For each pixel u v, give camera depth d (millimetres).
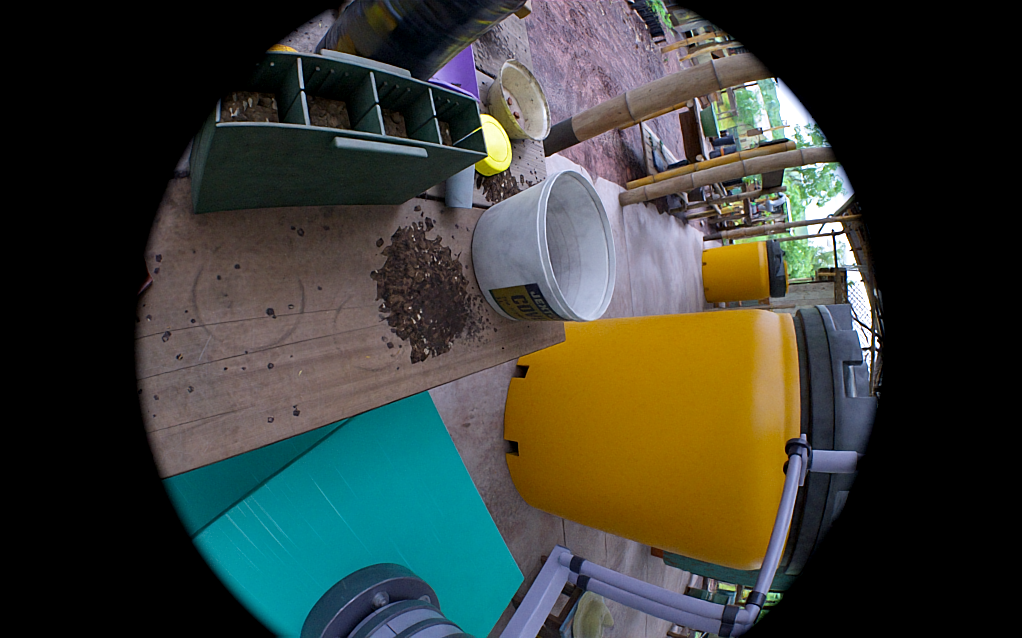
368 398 282
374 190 249
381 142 170
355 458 413
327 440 387
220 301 199
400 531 457
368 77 164
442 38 194
